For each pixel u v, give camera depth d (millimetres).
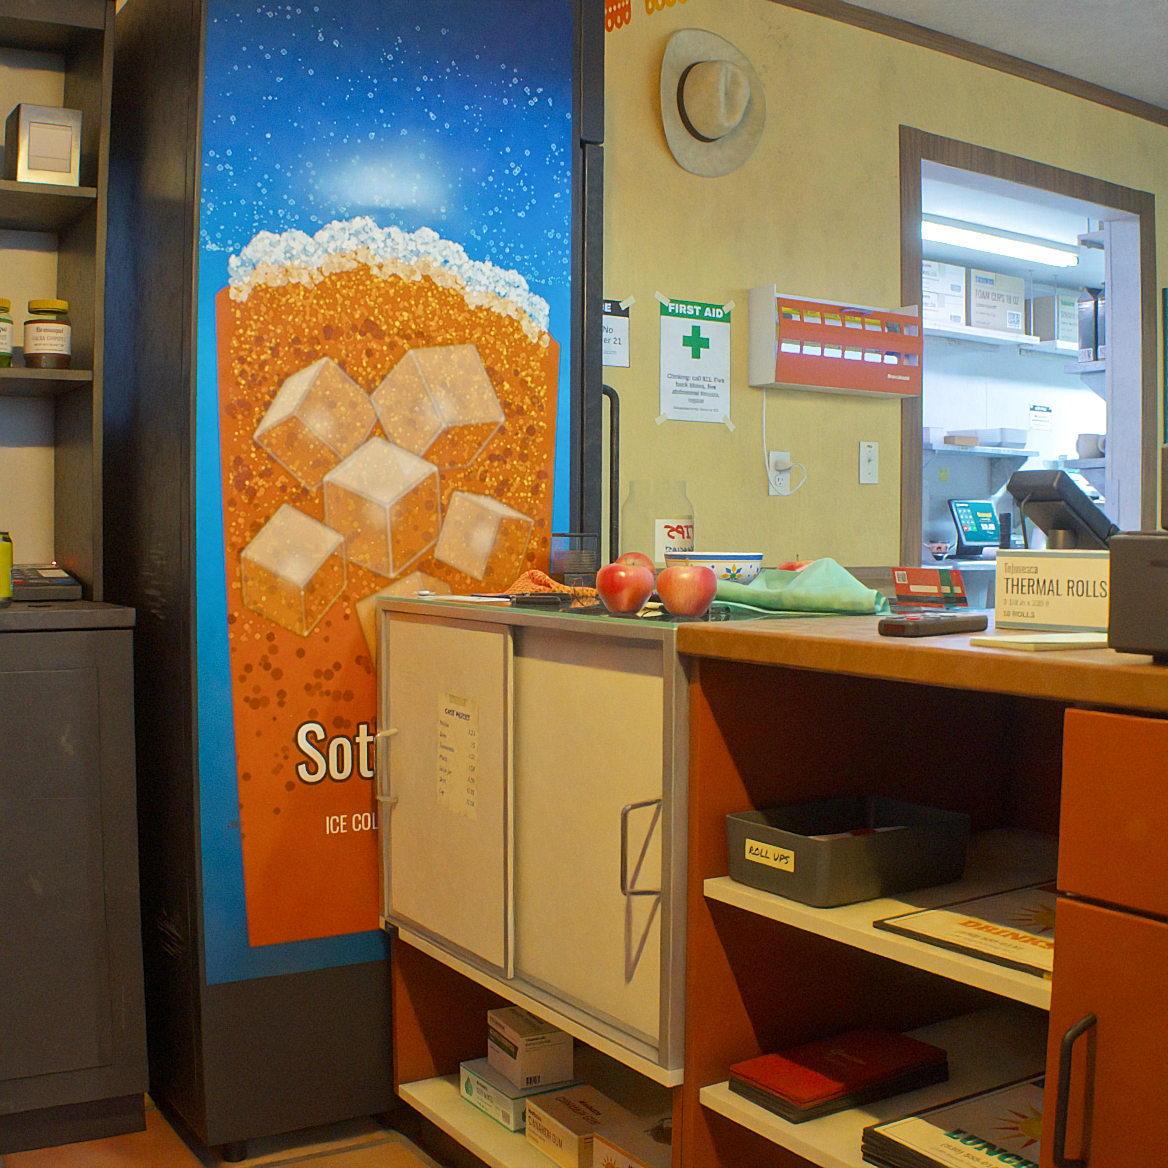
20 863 2123
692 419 3503
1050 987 1181
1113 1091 1081
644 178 3394
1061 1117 1082
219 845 2132
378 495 2251
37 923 2141
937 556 7201
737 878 1564
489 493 2360
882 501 3870
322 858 2226
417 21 2241
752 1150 1649
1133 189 4441
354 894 2259
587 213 2440
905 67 3860
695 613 1658
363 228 2212
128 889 2224
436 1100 2215
